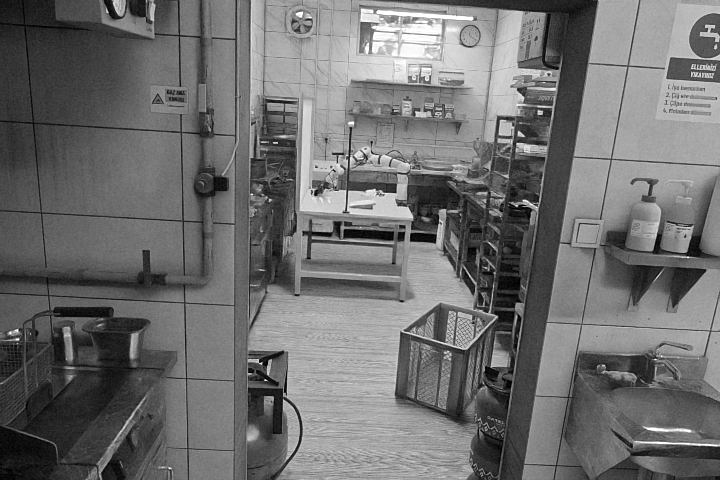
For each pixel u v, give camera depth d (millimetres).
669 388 1591
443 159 7030
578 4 1450
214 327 1612
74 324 1489
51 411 1259
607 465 1444
